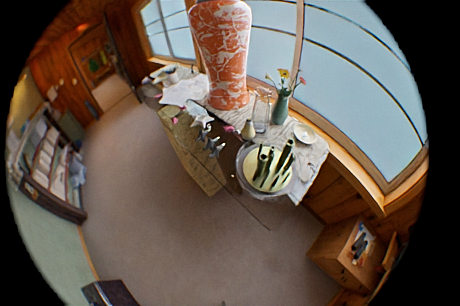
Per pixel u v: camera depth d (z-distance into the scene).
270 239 0.991
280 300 0.618
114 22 1.265
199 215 1.188
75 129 1.872
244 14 0.330
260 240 1.002
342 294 0.333
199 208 1.224
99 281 0.492
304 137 0.573
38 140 0.677
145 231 1.124
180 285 0.817
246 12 0.326
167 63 1.507
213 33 0.397
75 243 0.798
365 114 0.365
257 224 1.084
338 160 0.549
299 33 0.399
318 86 0.534
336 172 0.618
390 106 0.195
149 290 0.758
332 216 0.800
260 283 0.773
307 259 0.803
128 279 0.803
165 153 1.608
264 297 0.677
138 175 1.483
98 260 0.873
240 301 0.688
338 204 0.698
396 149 0.225
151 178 1.445
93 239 1.027
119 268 0.865
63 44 0.647
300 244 0.905
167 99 0.882
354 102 0.395
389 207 0.252
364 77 0.269
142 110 2.202
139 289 0.749
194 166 1.002
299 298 0.572
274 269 0.828
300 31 0.386
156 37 1.401
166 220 1.182
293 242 0.932
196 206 1.237
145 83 1.115
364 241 0.367
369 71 0.225
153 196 1.327
